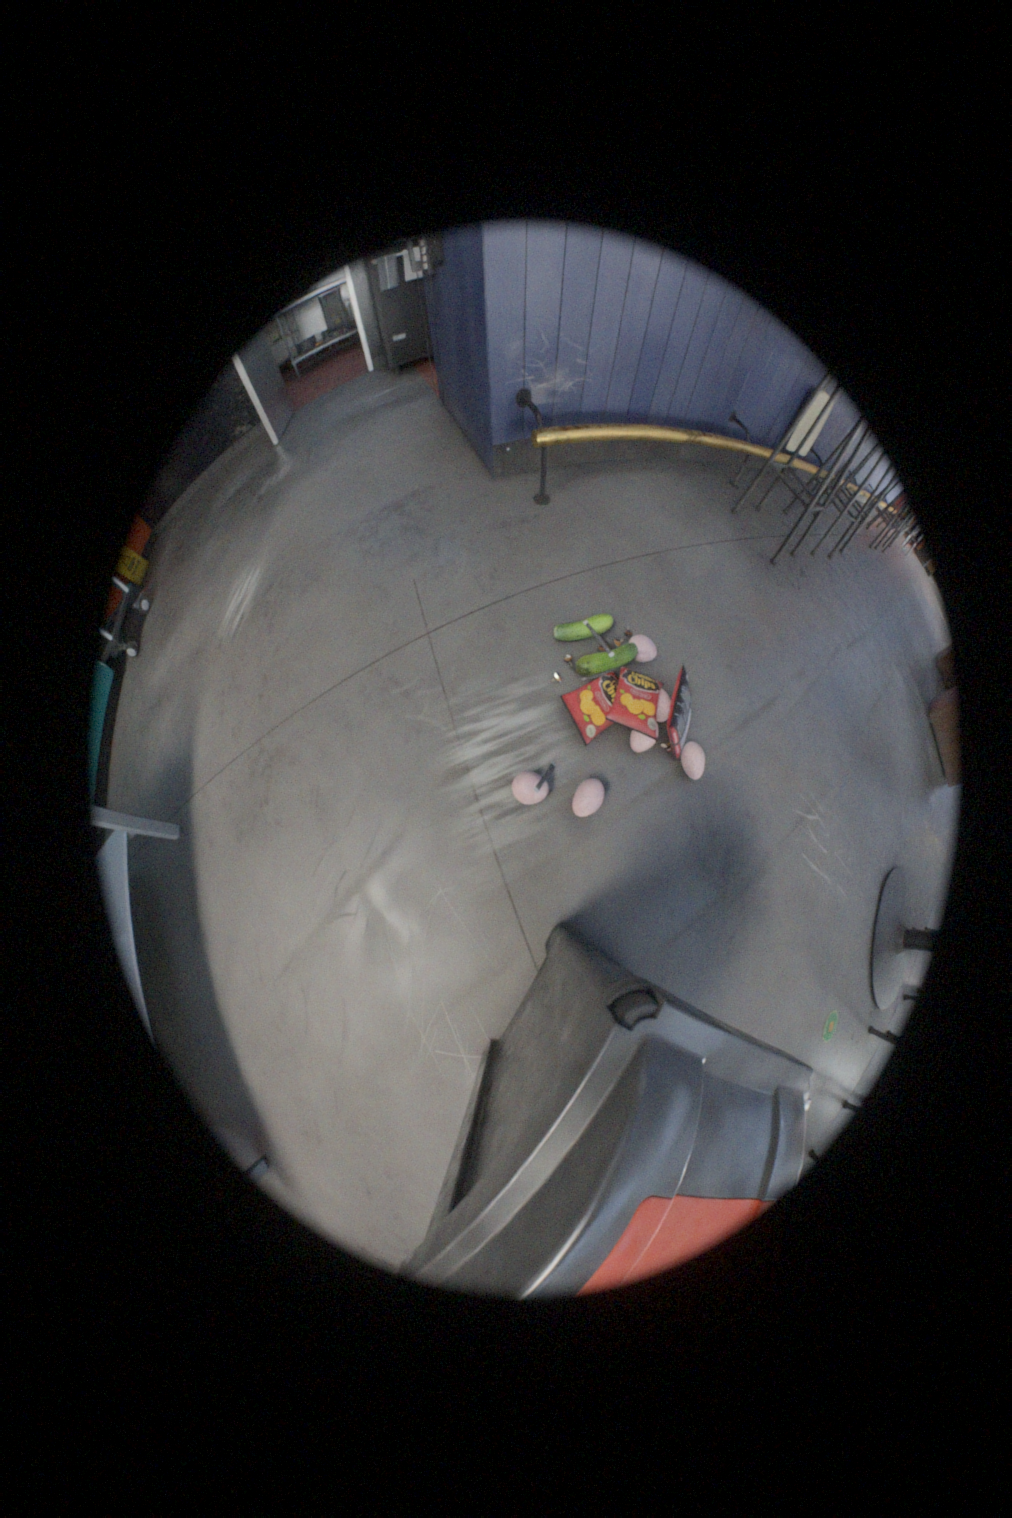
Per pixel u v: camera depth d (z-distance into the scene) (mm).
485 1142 230
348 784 614
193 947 469
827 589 880
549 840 599
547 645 706
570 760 640
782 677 723
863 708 726
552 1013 323
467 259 293
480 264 278
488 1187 119
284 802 596
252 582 782
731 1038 134
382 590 745
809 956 521
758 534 906
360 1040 476
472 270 309
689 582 785
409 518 824
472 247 250
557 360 555
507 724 655
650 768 640
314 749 631
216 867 539
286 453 1075
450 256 322
